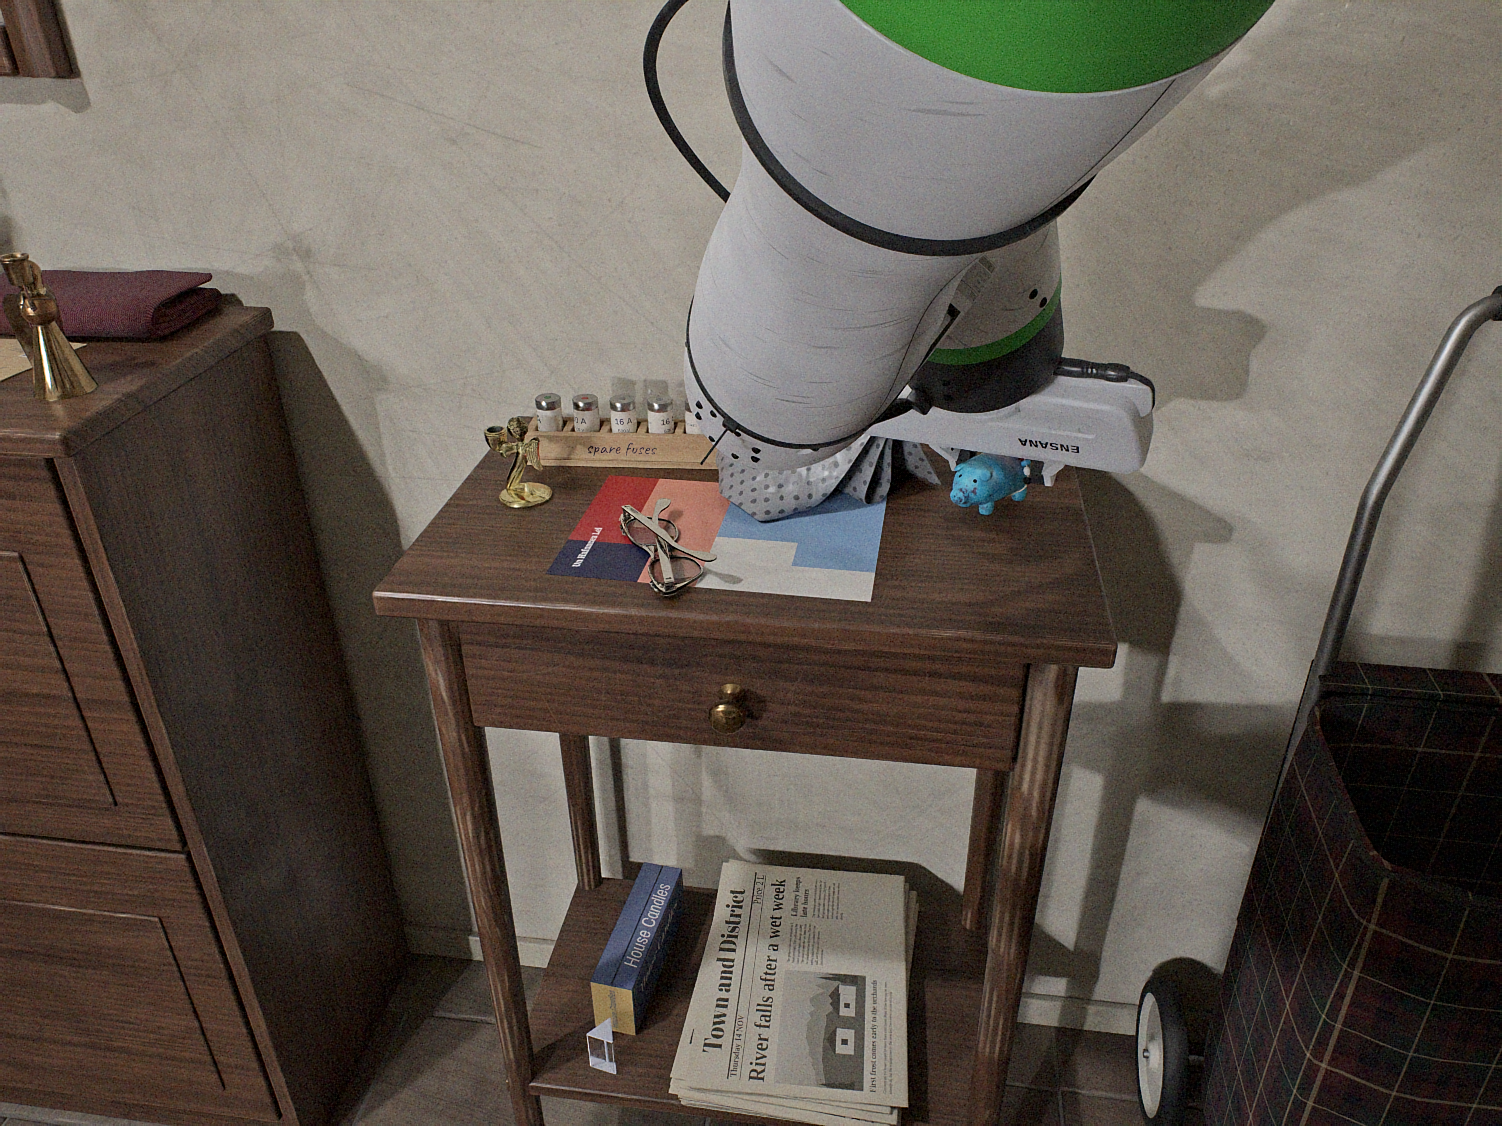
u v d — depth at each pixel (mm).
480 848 953
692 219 994
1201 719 1174
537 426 997
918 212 285
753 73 278
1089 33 205
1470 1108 868
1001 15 203
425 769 1374
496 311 1064
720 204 984
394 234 1041
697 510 913
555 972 1234
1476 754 992
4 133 1048
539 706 856
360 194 1027
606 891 1335
